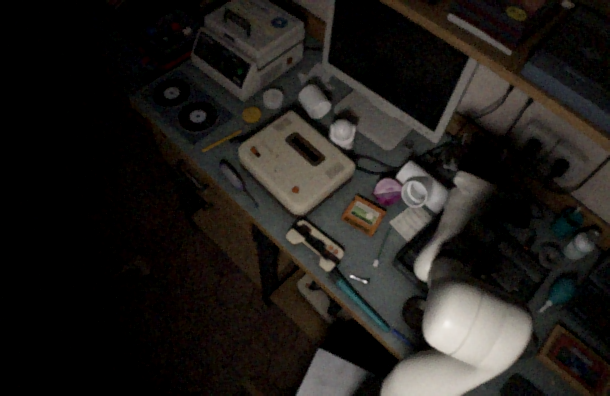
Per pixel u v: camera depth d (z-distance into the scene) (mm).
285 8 1439
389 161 1200
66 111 2372
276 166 1090
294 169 1089
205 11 1487
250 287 1932
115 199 2112
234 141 1198
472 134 1198
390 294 1013
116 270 1934
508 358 433
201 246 2016
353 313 995
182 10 1485
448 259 685
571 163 1006
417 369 577
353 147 1216
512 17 675
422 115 1115
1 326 1773
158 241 2016
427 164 1194
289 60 1297
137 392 1686
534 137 1042
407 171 1108
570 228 1055
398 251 1068
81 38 2176
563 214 1066
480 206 824
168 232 2041
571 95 664
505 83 1051
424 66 1001
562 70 681
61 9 2074
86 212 2069
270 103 1251
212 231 1869
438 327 447
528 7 693
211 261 1982
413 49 990
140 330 1809
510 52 725
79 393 1666
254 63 1190
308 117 1261
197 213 1908
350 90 1323
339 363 1110
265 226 1083
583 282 1025
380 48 1058
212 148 1191
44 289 1868
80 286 1886
